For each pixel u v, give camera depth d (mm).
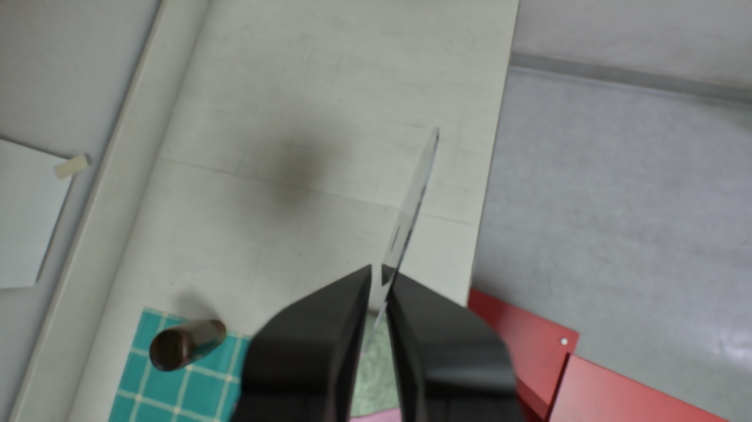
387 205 442
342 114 470
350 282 113
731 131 1294
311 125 471
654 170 1293
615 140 1326
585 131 1342
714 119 1308
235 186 464
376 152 456
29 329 372
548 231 1286
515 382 65
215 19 516
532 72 1404
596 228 1273
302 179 458
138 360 432
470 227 428
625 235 1260
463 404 64
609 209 1281
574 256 1262
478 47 471
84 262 404
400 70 475
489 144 445
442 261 423
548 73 1394
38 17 319
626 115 1340
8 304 346
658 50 1155
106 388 430
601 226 1273
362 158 456
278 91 485
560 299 1239
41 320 383
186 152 480
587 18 1096
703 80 1234
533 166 1335
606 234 1266
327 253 437
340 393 97
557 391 417
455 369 66
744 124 1295
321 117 472
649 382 1166
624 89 1360
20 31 307
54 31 335
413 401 95
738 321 1176
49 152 354
